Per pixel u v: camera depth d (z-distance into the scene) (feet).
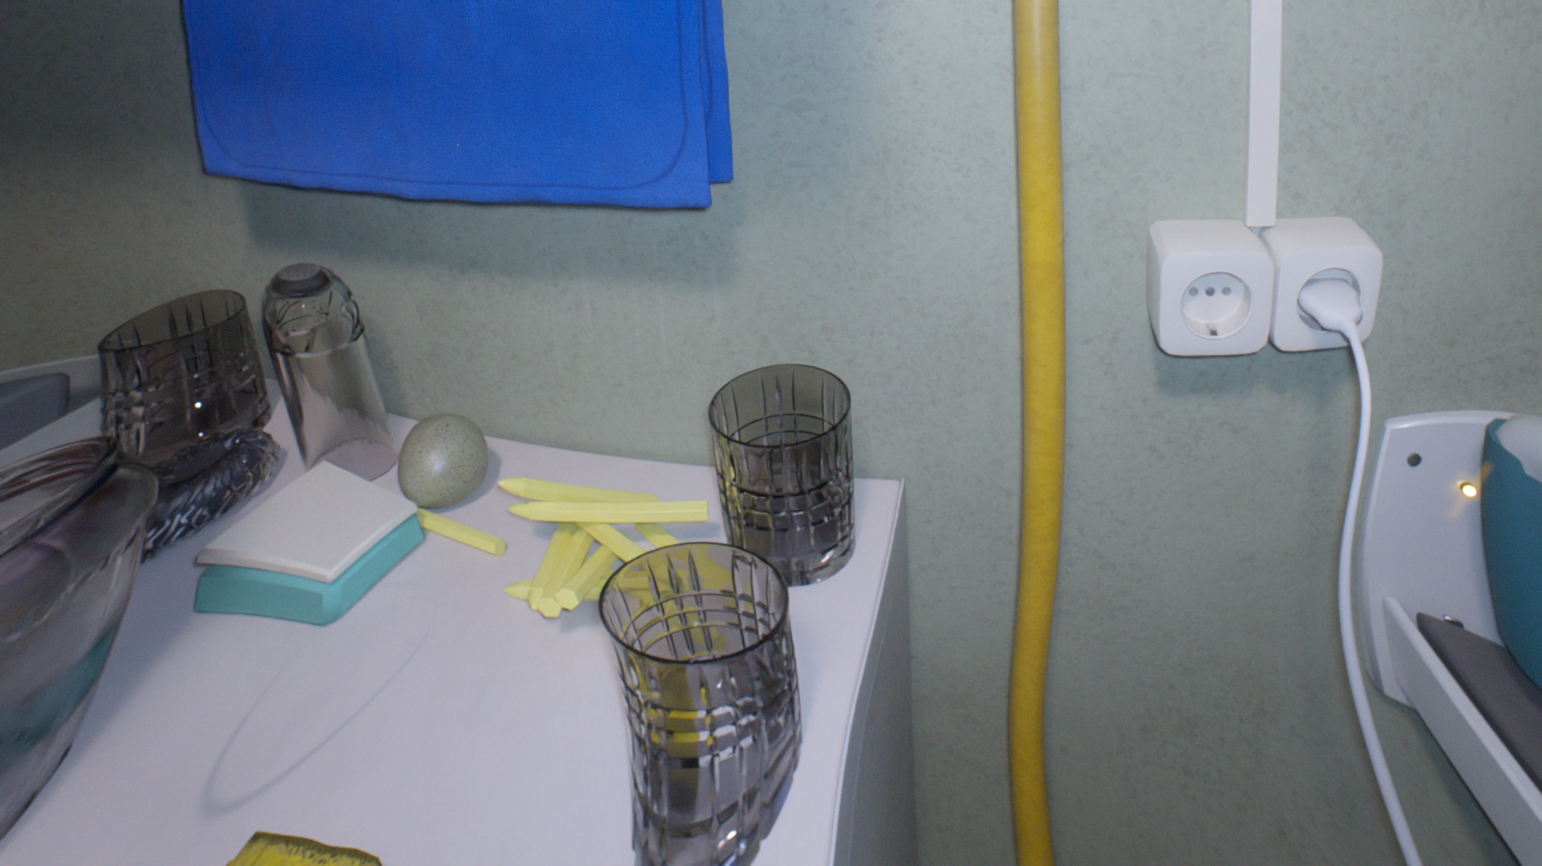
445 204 1.928
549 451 1.927
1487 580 1.616
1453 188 1.567
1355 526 1.686
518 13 1.568
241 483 1.618
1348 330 1.355
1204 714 1.808
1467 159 1.555
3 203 2.189
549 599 1.247
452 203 1.924
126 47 2.069
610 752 1.109
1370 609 1.666
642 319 1.883
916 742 1.953
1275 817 1.807
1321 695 1.752
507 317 1.941
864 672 1.257
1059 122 1.494
